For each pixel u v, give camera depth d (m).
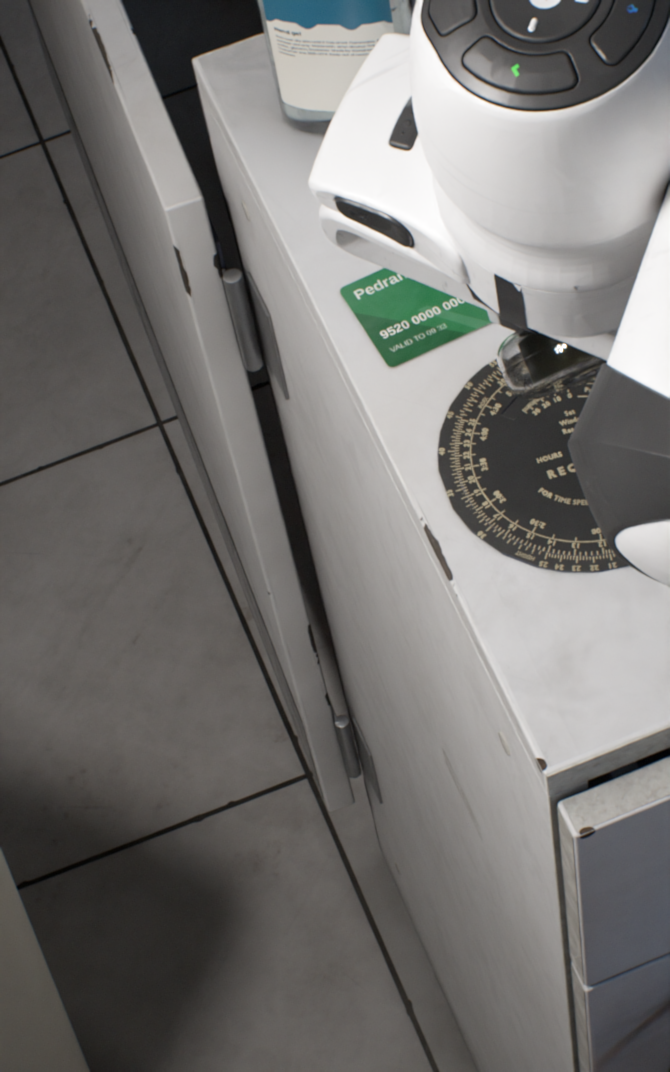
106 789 1.993
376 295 1.067
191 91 2.445
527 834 1.035
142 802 1.982
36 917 1.933
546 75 0.619
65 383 2.245
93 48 1.358
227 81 1.157
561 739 0.931
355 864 1.926
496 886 1.224
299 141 1.128
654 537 0.646
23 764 2.016
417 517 1.001
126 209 1.649
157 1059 1.850
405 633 1.198
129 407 2.220
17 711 2.047
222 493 1.694
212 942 1.902
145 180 1.295
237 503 1.526
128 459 2.185
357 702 1.620
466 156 0.658
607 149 0.638
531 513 0.990
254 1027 1.856
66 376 2.250
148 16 2.518
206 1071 1.839
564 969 1.086
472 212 0.697
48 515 2.161
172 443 2.190
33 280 2.324
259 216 1.142
